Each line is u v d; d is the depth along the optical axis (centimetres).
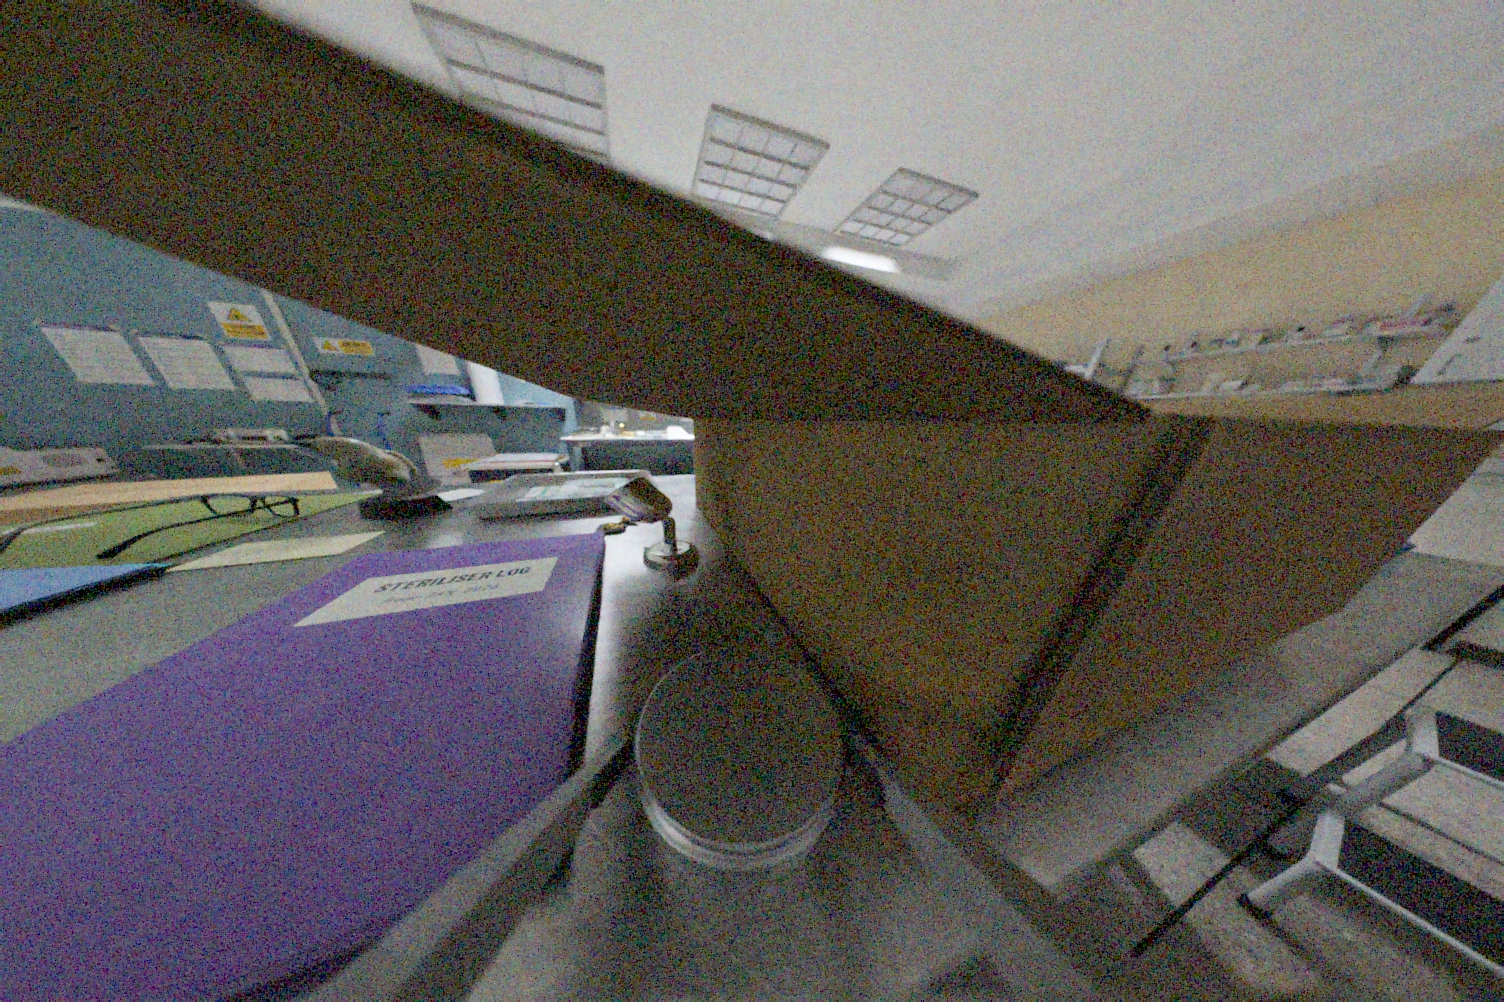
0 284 167.7
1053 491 7.1
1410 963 48.9
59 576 24.9
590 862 10.1
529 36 111.0
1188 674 12.2
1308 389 151.3
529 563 27.9
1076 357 244.9
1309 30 105.6
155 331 189.3
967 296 271.9
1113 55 113.7
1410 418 19.3
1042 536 7.4
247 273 5.6
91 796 10.5
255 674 15.6
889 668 12.7
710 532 40.1
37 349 179.3
